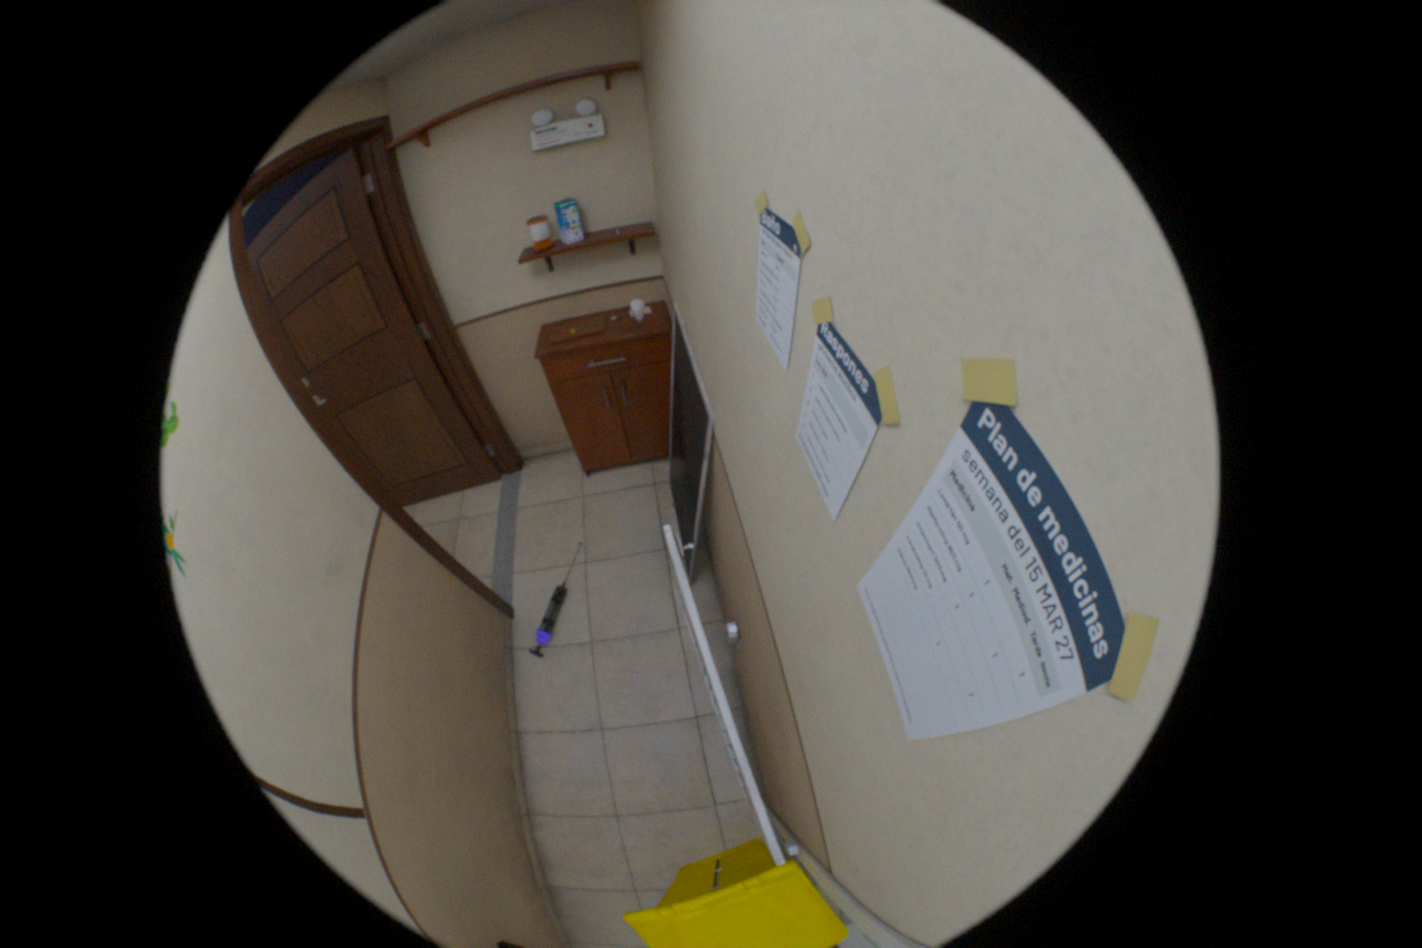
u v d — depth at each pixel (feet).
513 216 3.950
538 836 3.359
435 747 2.582
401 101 1.879
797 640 1.678
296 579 1.622
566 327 5.118
